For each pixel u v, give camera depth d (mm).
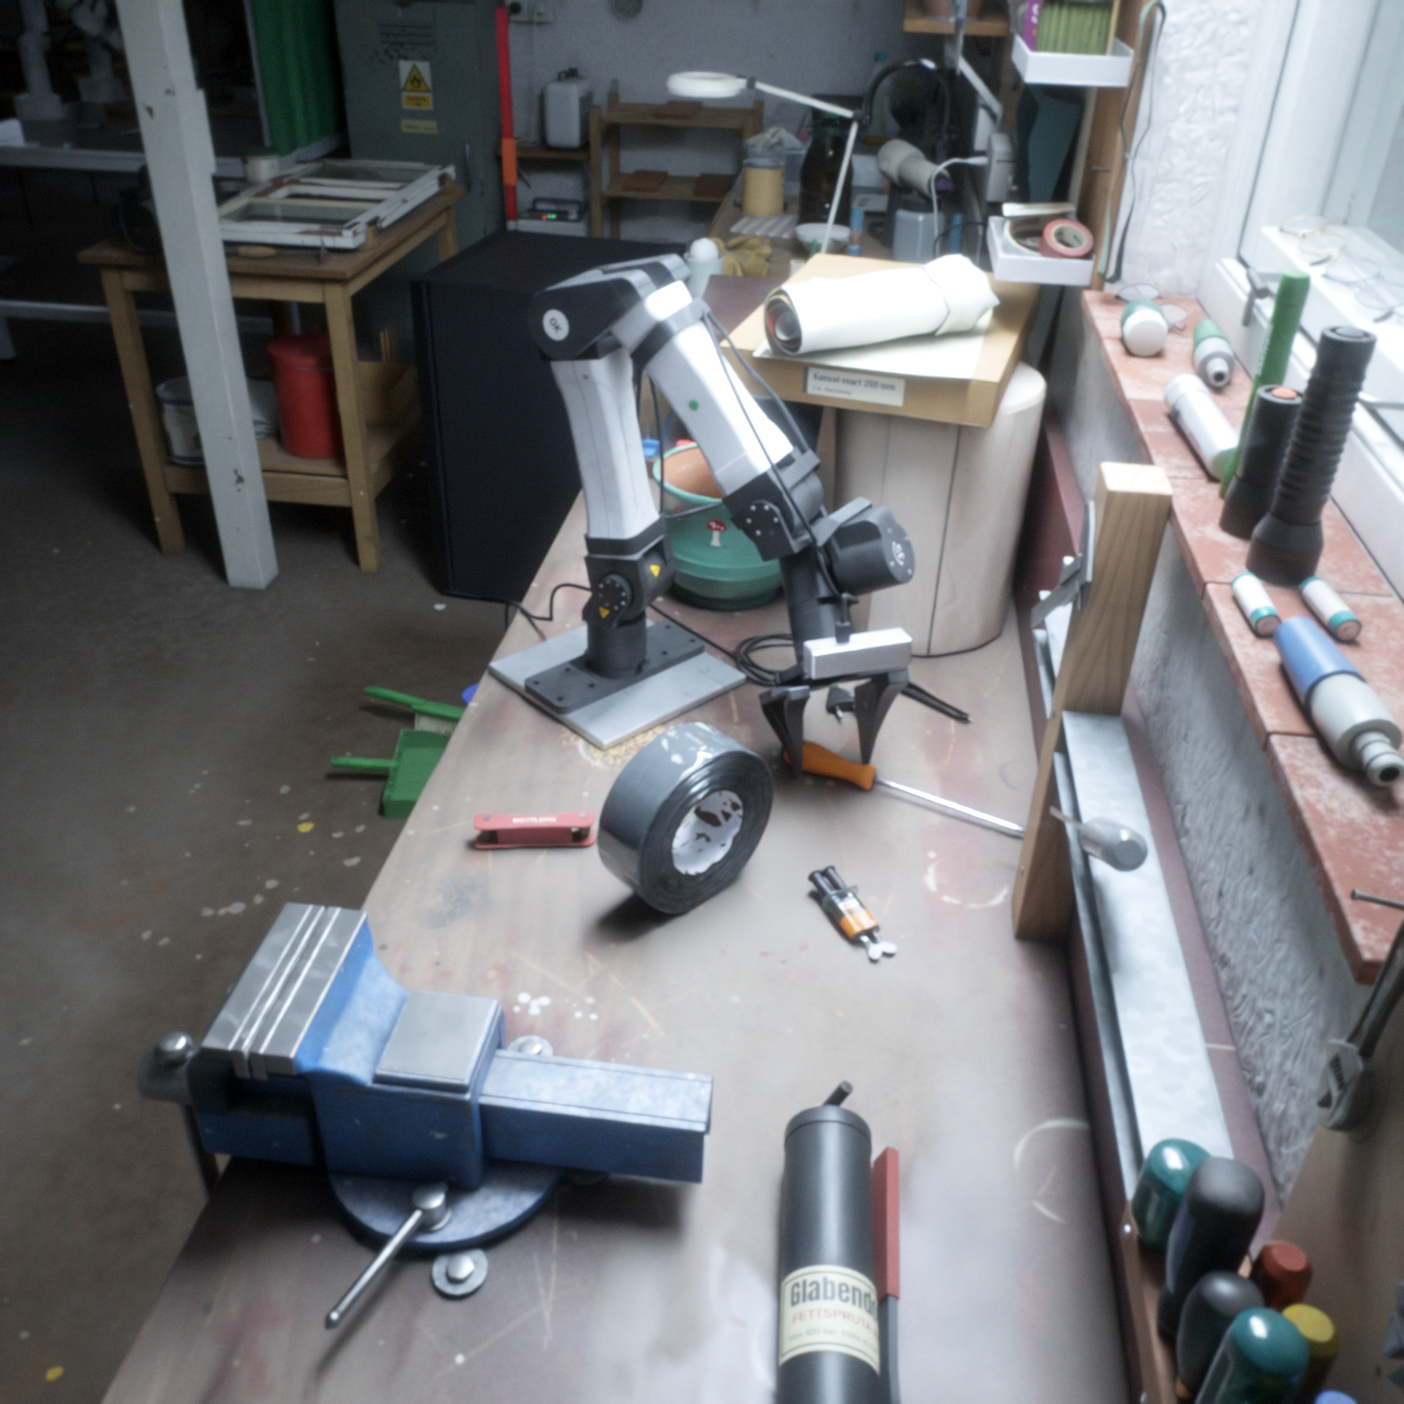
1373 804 571
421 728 2835
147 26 2645
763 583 1482
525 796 1201
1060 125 1519
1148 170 1207
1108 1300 791
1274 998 639
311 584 3379
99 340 5001
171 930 2285
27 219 6584
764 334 1259
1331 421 699
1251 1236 496
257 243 3158
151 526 3643
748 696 1356
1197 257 1242
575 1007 981
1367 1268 463
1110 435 1179
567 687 1321
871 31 4467
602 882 1102
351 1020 802
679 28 4539
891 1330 748
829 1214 770
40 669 2996
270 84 4139
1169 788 868
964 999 999
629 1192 846
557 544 1645
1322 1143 512
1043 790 983
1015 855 1148
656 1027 967
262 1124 814
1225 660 698
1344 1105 469
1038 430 1374
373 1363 745
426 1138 800
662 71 4621
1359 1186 475
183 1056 844
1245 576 725
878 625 1422
